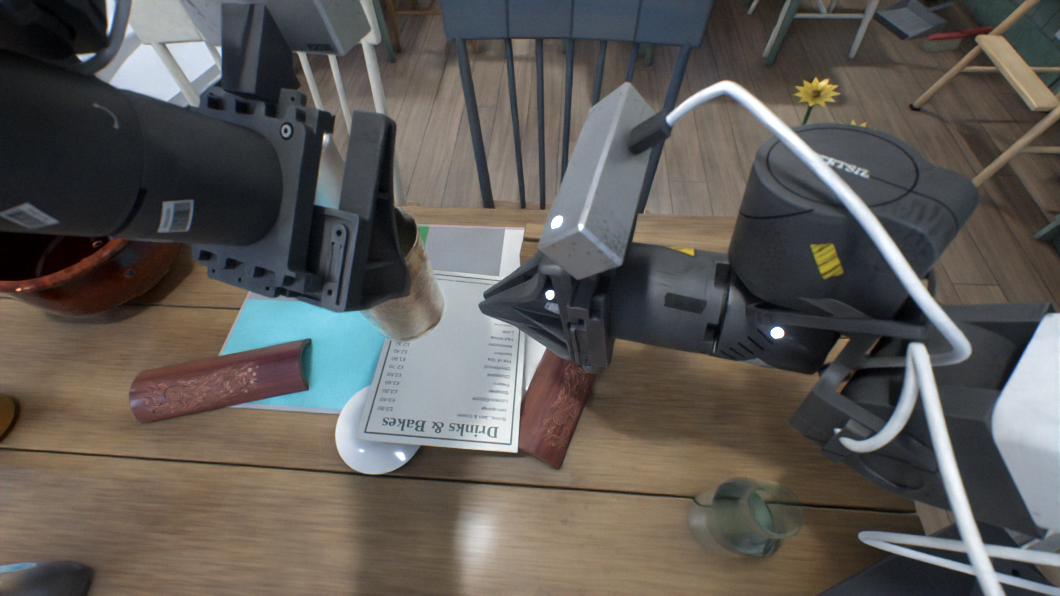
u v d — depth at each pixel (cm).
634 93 19.8
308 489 42.2
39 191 13.4
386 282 27.4
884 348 19.9
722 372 47.0
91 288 46.9
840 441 18.6
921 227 14.0
